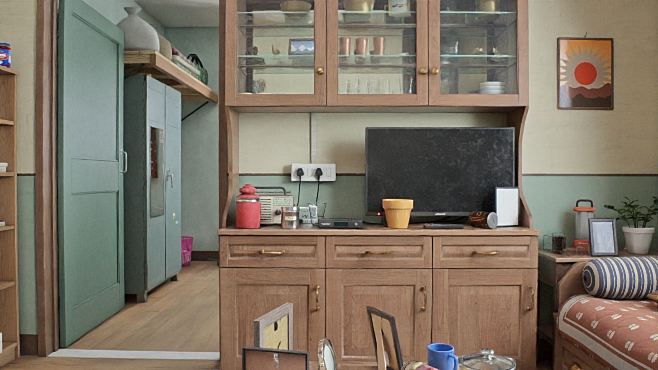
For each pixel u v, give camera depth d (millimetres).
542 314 2800
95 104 3430
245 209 2425
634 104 2779
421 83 2516
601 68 2775
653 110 2778
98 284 3476
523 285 2399
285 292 2420
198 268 5654
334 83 2523
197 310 3886
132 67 4498
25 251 2842
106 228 3618
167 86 4586
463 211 2607
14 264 2794
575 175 2788
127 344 3081
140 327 3433
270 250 2418
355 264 2411
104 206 3584
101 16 3484
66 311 2993
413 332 2418
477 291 2407
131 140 4084
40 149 2826
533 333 2401
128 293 4098
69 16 3021
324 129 2808
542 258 2665
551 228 2794
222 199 2813
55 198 2954
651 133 2779
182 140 6134
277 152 2814
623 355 1771
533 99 2788
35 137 2826
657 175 2781
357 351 2420
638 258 2255
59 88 2964
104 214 3584
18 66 2832
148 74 4141
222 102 2807
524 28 2505
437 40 2512
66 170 3004
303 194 2813
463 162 2604
